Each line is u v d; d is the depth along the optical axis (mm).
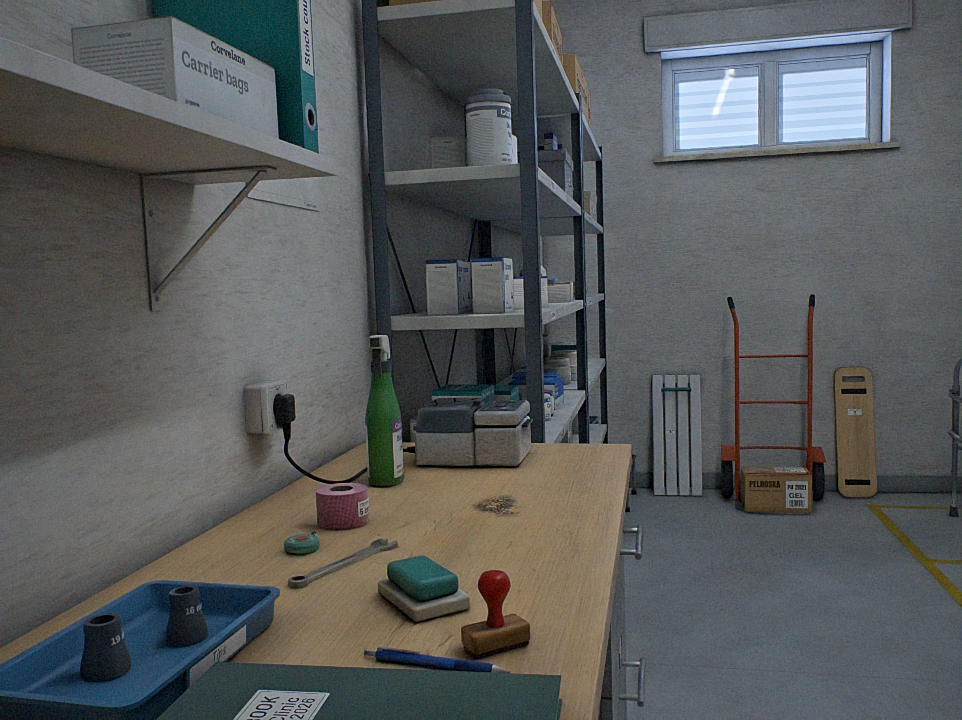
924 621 2922
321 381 1648
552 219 3095
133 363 1057
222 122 851
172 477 1138
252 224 1374
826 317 4621
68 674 743
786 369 4692
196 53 875
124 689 711
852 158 4511
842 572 3424
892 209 4496
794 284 4638
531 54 1776
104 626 728
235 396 1311
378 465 1415
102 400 997
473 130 1923
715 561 3609
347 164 1804
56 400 920
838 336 4618
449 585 863
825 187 4554
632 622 3000
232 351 1304
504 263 1942
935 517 4134
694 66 4789
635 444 4910
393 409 1420
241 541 1137
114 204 1024
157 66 842
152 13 1108
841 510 4311
